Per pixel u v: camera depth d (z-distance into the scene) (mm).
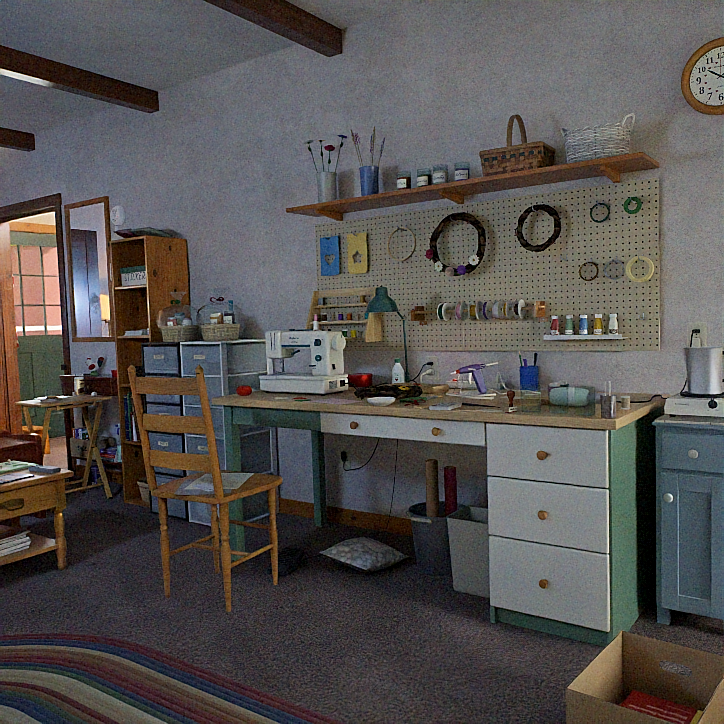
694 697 1833
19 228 6654
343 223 3580
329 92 3601
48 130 5104
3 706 2019
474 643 2327
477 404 2556
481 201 3152
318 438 3672
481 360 3209
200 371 2483
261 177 3917
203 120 4155
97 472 4813
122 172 4636
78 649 2366
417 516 2942
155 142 4421
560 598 2301
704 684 1814
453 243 3223
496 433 2392
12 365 5797
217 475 2560
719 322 2624
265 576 3006
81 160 4893
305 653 2297
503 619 2478
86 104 4574
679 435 2323
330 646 2340
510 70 3028
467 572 2731
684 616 2475
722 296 2611
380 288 3075
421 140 3308
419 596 2736
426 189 3028
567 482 2258
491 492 2419
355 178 3545
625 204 2718
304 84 3692
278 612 2629
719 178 2589
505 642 2326
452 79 3192
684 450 2318
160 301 4140
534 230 2993
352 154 3545
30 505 3017
